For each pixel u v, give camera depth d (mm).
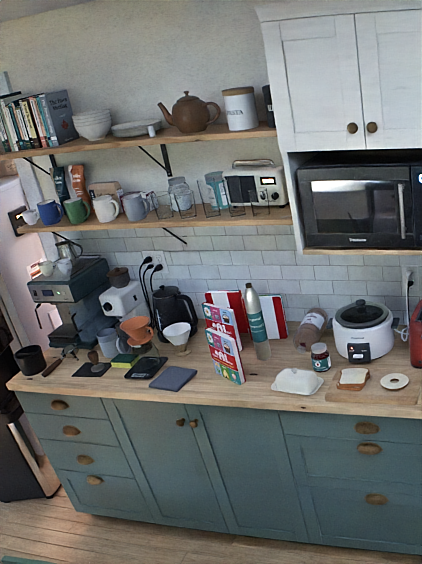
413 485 2232
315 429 2155
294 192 1876
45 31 2053
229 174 2178
